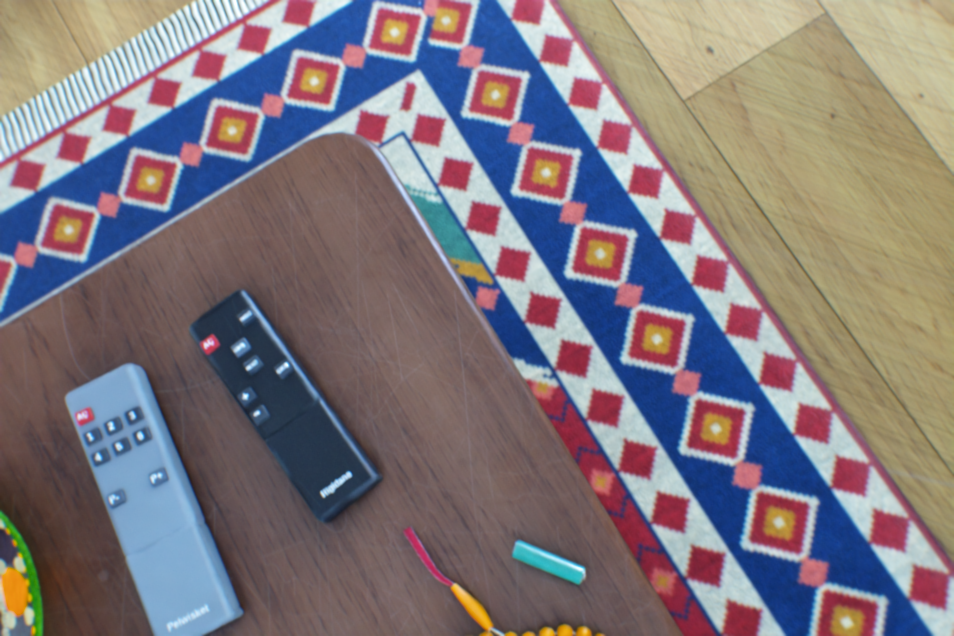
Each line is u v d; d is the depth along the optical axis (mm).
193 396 612
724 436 1011
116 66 1168
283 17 1158
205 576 568
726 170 1075
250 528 592
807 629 967
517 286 1065
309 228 626
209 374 614
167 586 570
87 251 1125
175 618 565
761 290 1045
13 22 1203
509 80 1113
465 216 1087
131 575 574
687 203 1063
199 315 622
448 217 1088
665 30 1114
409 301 610
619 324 1045
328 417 579
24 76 1187
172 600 568
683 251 1053
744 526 992
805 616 970
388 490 588
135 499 582
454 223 1086
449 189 1095
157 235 637
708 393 1021
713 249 1051
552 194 1081
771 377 1018
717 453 1008
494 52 1122
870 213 1049
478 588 571
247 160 1127
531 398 592
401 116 1118
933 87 1069
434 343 603
